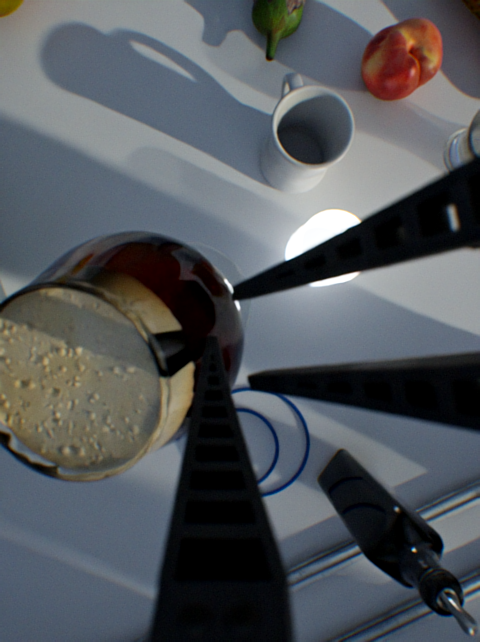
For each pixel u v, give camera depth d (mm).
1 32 603
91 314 156
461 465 643
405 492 638
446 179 78
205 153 620
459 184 77
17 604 608
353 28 631
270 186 625
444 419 84
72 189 609
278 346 627
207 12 619
